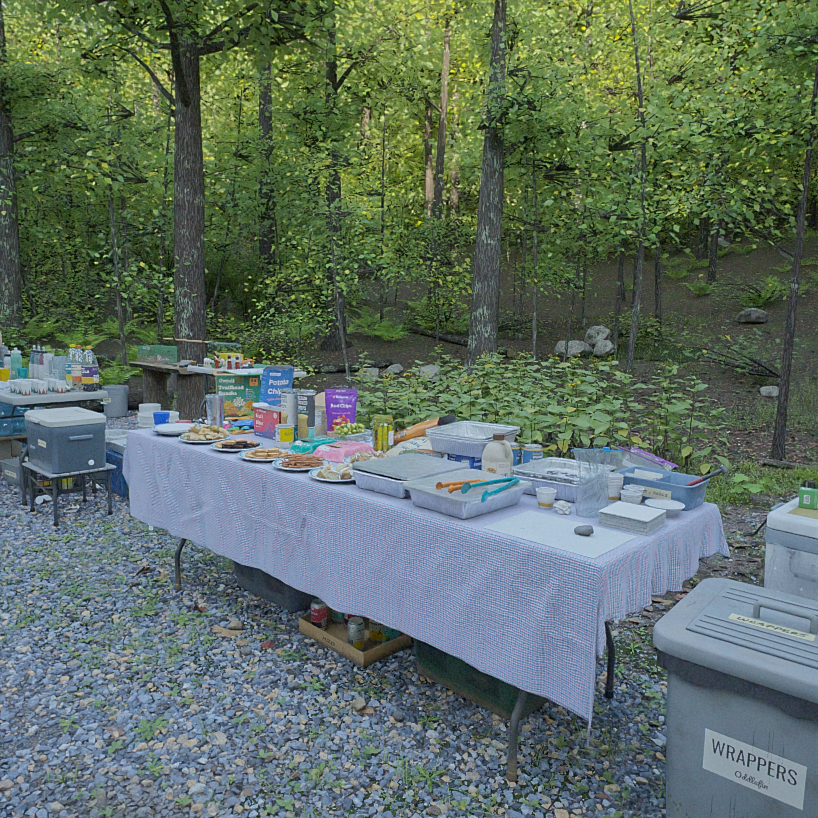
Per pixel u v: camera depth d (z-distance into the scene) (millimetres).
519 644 1781
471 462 2485
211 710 2270
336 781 1934
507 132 10696
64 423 4077
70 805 1827
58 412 4289
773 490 5288
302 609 3025
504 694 2214
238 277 17871
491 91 10231
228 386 3461
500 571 1797
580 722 2246
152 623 2872
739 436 7793
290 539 2435
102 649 2659
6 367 5264
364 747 2088
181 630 2818
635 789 1921
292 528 2425
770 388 9954
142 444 3154
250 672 2509
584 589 1636
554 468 2450
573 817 1812
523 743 2125
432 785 1926
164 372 8540
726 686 1462
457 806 1843
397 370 13578
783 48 6071
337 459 2657
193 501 2890
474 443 2434
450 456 2558
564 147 12257
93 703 2293
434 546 1960
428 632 2014
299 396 2940
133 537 3953
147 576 3392
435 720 2237
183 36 10048
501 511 2031
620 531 1861
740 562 3748
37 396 4416
